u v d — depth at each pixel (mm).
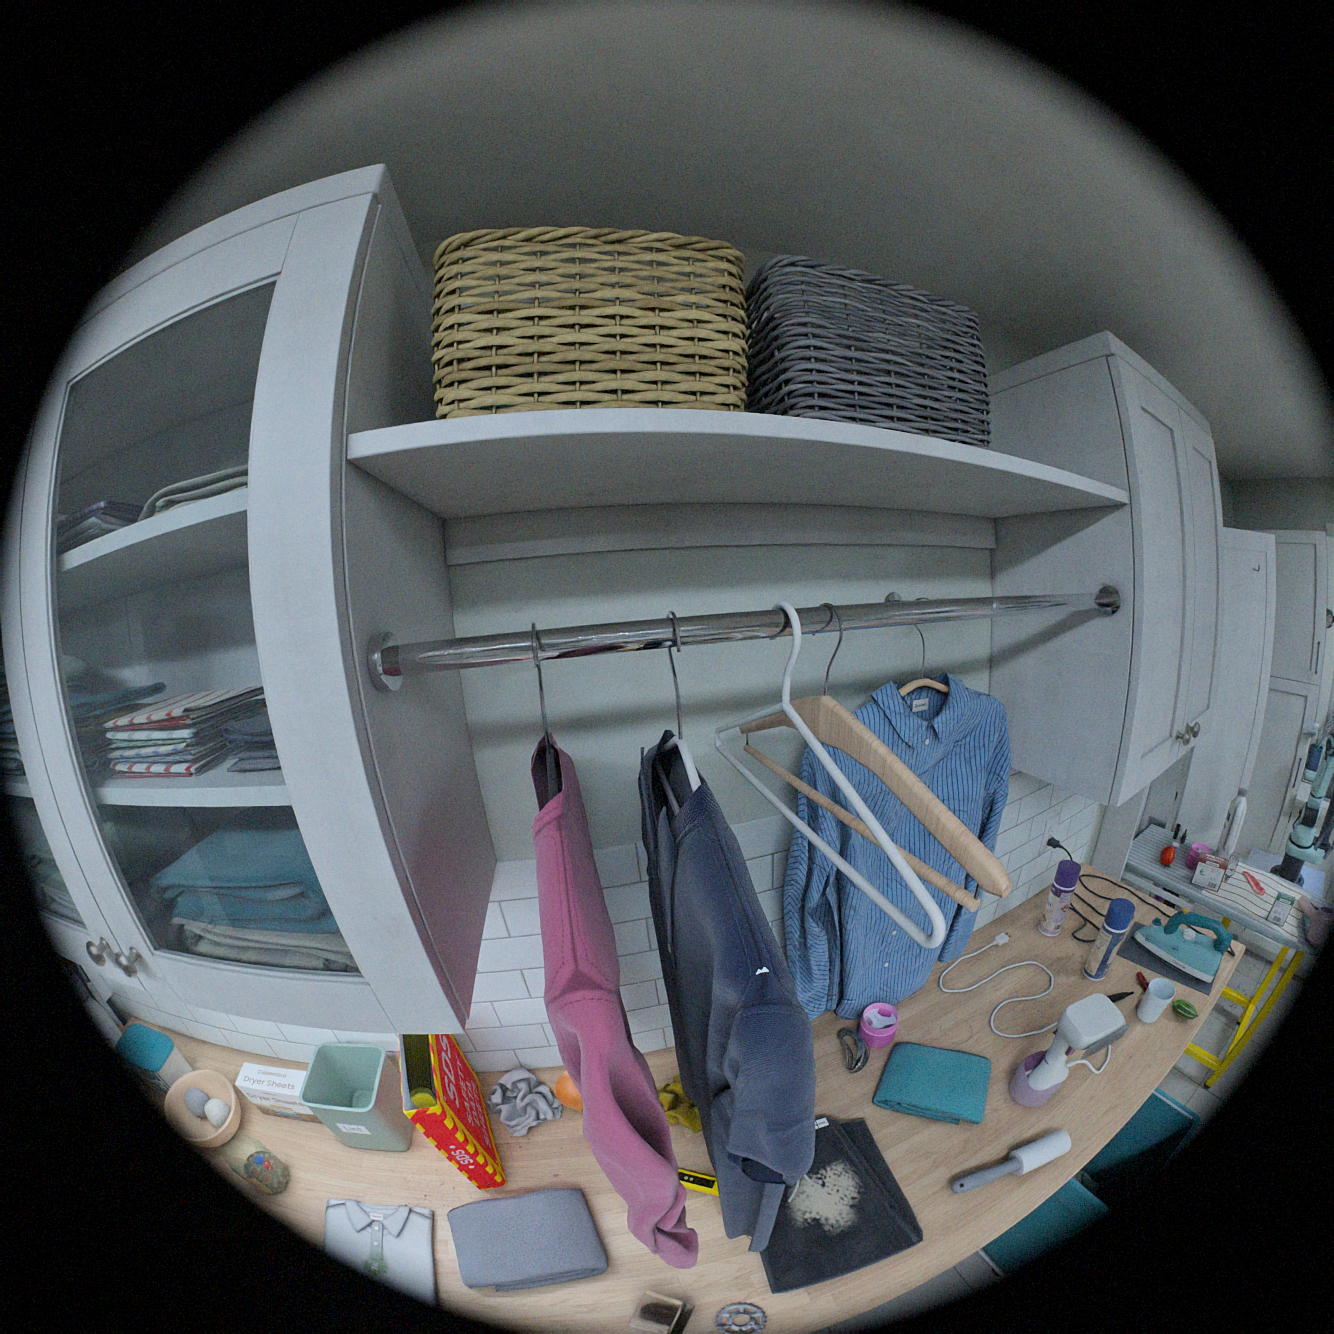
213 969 237
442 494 407
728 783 708
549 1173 454
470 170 347
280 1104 393
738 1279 261
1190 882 802
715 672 677
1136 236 319
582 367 323
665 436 322
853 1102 576
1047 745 698
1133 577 508
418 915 304
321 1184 290
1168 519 521
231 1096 362
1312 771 869
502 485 412
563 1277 249
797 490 551
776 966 210
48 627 156
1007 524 741
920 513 715
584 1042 171
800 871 646
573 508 575
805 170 402
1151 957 637
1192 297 379
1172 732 599
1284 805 905
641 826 634
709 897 257
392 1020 293
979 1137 425
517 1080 630
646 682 653
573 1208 373
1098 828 1112
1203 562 597
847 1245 282
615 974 217
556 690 621
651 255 309
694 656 666
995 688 821
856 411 391
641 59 217
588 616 619
